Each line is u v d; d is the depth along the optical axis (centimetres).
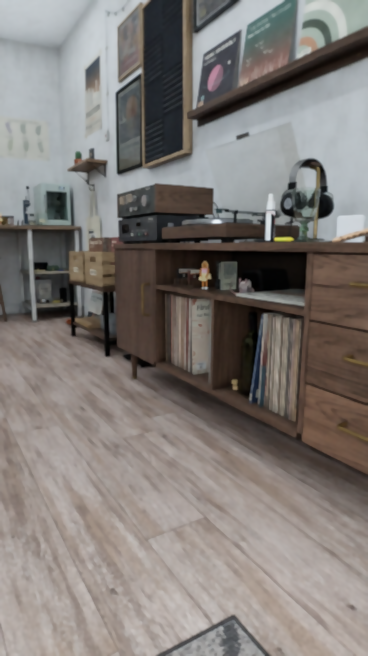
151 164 267.0
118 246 215.9
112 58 313.9
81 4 343.4
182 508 115.4
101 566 93.7
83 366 252.9
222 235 143.6
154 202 182.1
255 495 121.4
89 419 175.4
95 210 369.5
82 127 383.6
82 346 303.3
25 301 443.7
